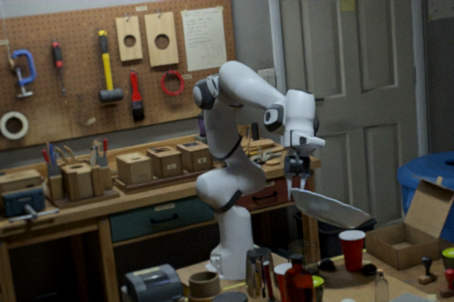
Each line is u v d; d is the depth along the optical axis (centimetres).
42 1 399.2
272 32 454.8
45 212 346.0
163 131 436.6
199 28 434.0
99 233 366.4
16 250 411.8
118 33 414.1
